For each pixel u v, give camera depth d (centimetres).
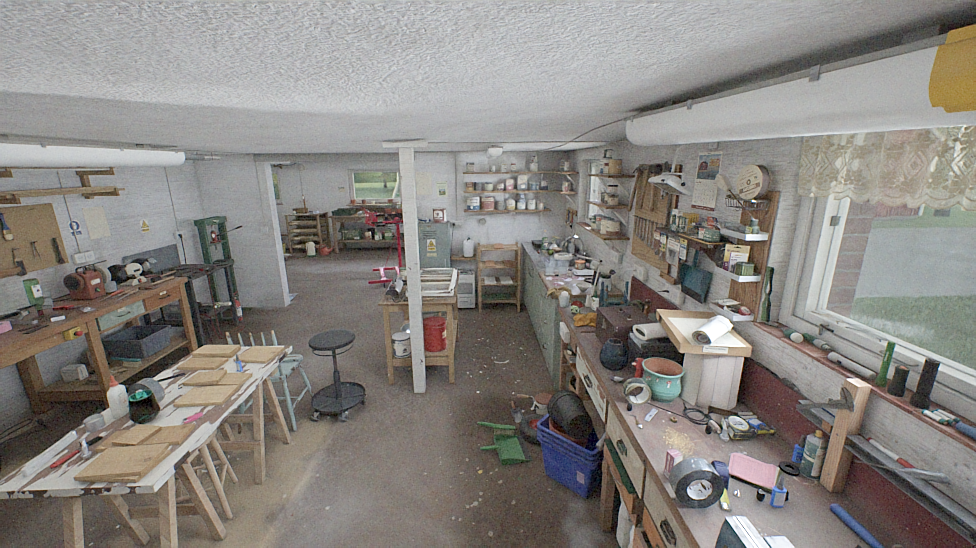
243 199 510.1
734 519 100.7
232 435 274.1
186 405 196.8
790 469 136.4
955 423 99.6
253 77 86.8
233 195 508.4
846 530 113.5
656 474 135.3
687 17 59.6
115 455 158.6
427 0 49.7
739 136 111.6
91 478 148.5
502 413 308.0
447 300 333.7
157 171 440.0
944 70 58.2
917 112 64.1
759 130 100.7
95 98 102.9
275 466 255.4
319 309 537.6
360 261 809.9
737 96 104.4
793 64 94.2
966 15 60.2
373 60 78.1
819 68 78.9
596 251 392.8
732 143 181.9
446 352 352.7
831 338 141.5
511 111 173.2
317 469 252.5
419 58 78.4
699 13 57.9
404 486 238.5
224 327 479.6
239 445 239.6
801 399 142.4
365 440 278.9
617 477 171.3
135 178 411.5
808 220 150.8
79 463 159.8
